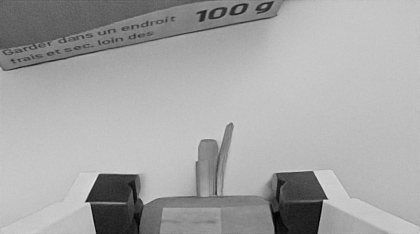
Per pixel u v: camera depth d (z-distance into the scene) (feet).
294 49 0.422
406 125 0.416
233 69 0.407
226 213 0.267
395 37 0.445
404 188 0.396
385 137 0.408
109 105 0.381
